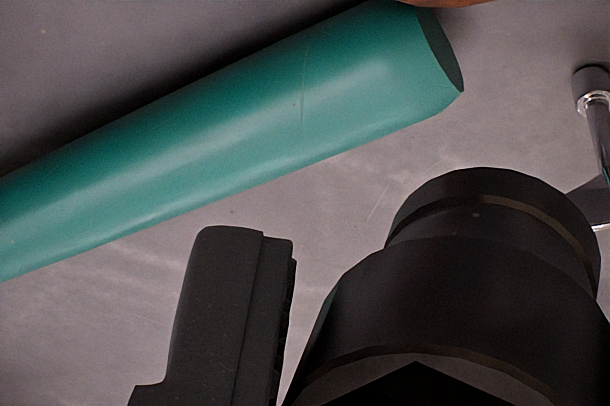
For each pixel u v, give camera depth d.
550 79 0.360
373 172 0.386
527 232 0.151
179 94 0.343
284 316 0.144
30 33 0.341
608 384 0.137
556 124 0.374
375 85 0.325
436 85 0.327
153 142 0.341
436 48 0.327
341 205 0.397
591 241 0.159
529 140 0.378
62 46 0.345
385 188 0.392
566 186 0.394
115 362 0.455
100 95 0.359
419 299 0.134
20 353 0.449
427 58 0.322
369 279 0.141
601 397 0.134
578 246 0.156
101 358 0.453
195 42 0.346
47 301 0.427
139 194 0.348
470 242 0.141
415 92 0.326
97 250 0.409
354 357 0.131
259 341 0.139
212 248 0.149
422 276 0.137
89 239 0.361
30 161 0.377
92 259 0.412
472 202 0.155
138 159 0.343
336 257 0.415
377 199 0.395
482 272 0.137
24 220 0.356
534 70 0.358
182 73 0.354
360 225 0.404
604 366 0.138
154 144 0.341
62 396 0.470
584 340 0.136
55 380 0.462
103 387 0.466
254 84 0.331
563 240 0.155
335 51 0.324
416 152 0.380
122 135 0.346
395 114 0.331
